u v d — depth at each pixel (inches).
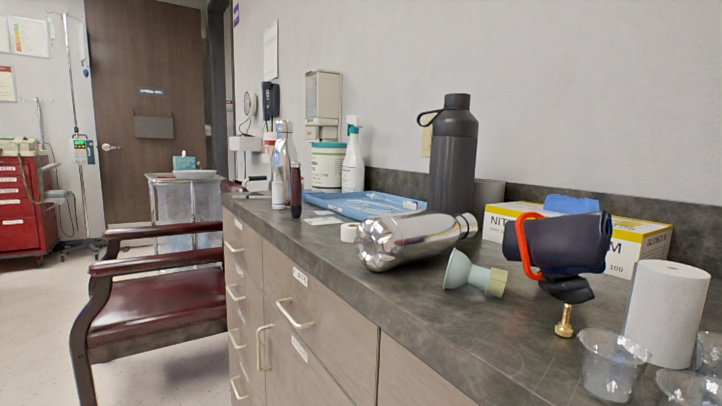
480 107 30.87
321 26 55.48
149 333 48.78
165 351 67.87
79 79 121.06
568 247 13.21
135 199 130.78
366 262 17.30
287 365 26.60
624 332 11.60
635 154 21.34
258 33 83.27
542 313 13.54
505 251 17.24
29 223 103.74
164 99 130.11
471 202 25.41
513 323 12.67
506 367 10.05
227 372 62.31
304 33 61.11
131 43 121.92
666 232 18.87
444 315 13.14
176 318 50.57
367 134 46.46
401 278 16.79
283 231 25.27
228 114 150.38
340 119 51.88
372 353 15.96
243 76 97.37
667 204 19.60
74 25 117.84
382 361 15.29
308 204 37.43
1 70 109.78
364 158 47.50
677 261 19.39
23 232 103.31
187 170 81.53
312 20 58.08
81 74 121.12
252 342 35.78
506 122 28.78
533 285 16.41
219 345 70.62
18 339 69.75
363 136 47.32
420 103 37.37
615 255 17.92
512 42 27.79
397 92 40.52
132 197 130.16
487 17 29.57
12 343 68.29
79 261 116.29
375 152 45.18
